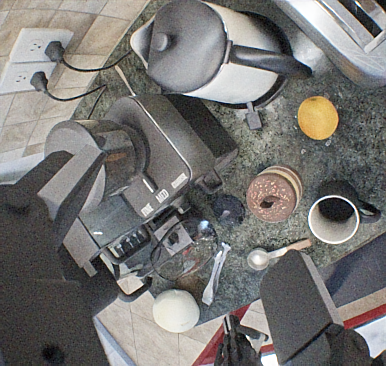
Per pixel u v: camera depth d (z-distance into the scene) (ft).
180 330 2.207
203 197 2.109
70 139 1.113
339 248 1.726
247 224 1.999
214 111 1.889
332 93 1.510
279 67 1.020
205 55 1.063
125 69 2.128
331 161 1.620
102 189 1.116
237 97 1.455
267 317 0.319
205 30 1.032
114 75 2.192
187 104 1.717
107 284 1.692
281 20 1.516
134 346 8.321
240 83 1.286
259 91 1.509
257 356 1.361
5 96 1.734
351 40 0.880
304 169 1.713
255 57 1.022
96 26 1.783
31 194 0.171
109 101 2.285
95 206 1.165
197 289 2.378
